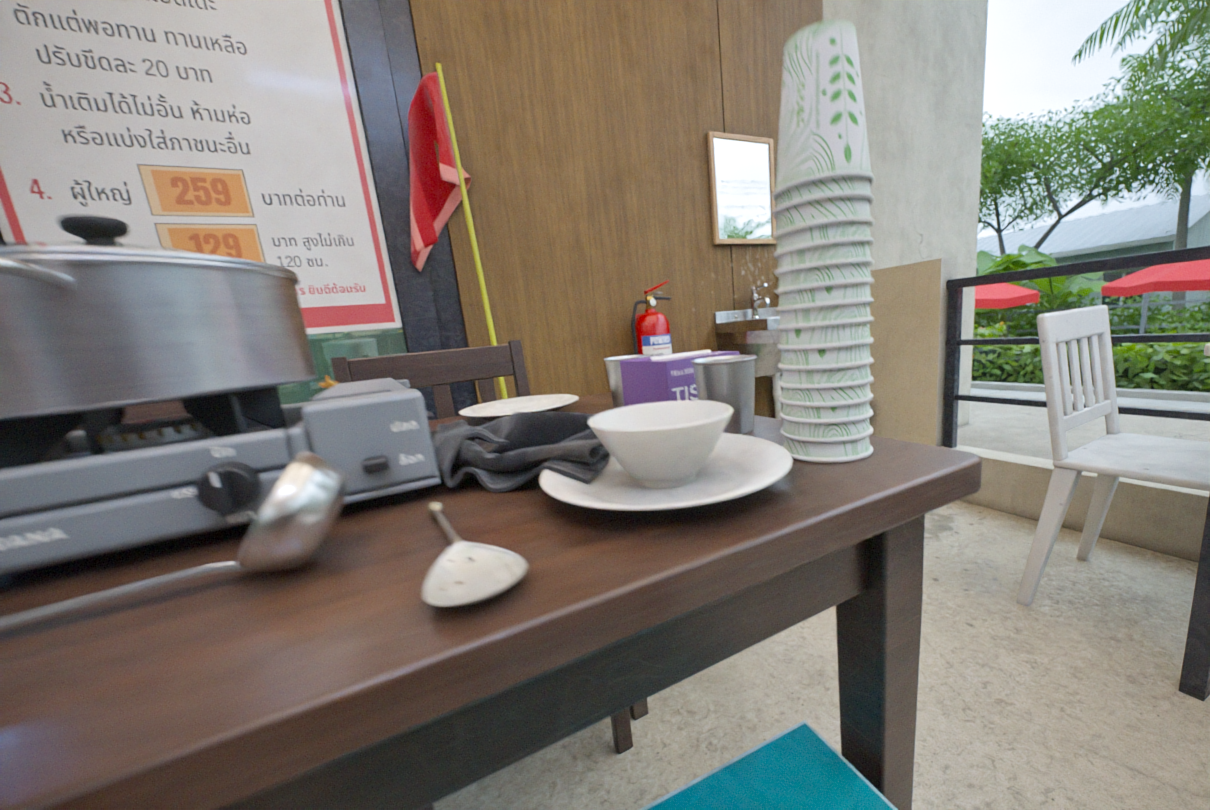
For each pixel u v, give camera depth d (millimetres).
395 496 415
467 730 262
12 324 298
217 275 368
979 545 1717
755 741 1009
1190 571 1447
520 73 1684
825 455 407
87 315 314
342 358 1032
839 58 351
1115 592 1383
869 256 386
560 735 290
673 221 2047
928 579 1537
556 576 259
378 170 1504
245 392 494
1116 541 1655
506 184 1713
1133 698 1025
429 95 1512
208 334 362
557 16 1715
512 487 407
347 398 391
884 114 2576
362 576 280
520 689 273
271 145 1386
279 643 221
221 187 1348
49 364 308
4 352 299
